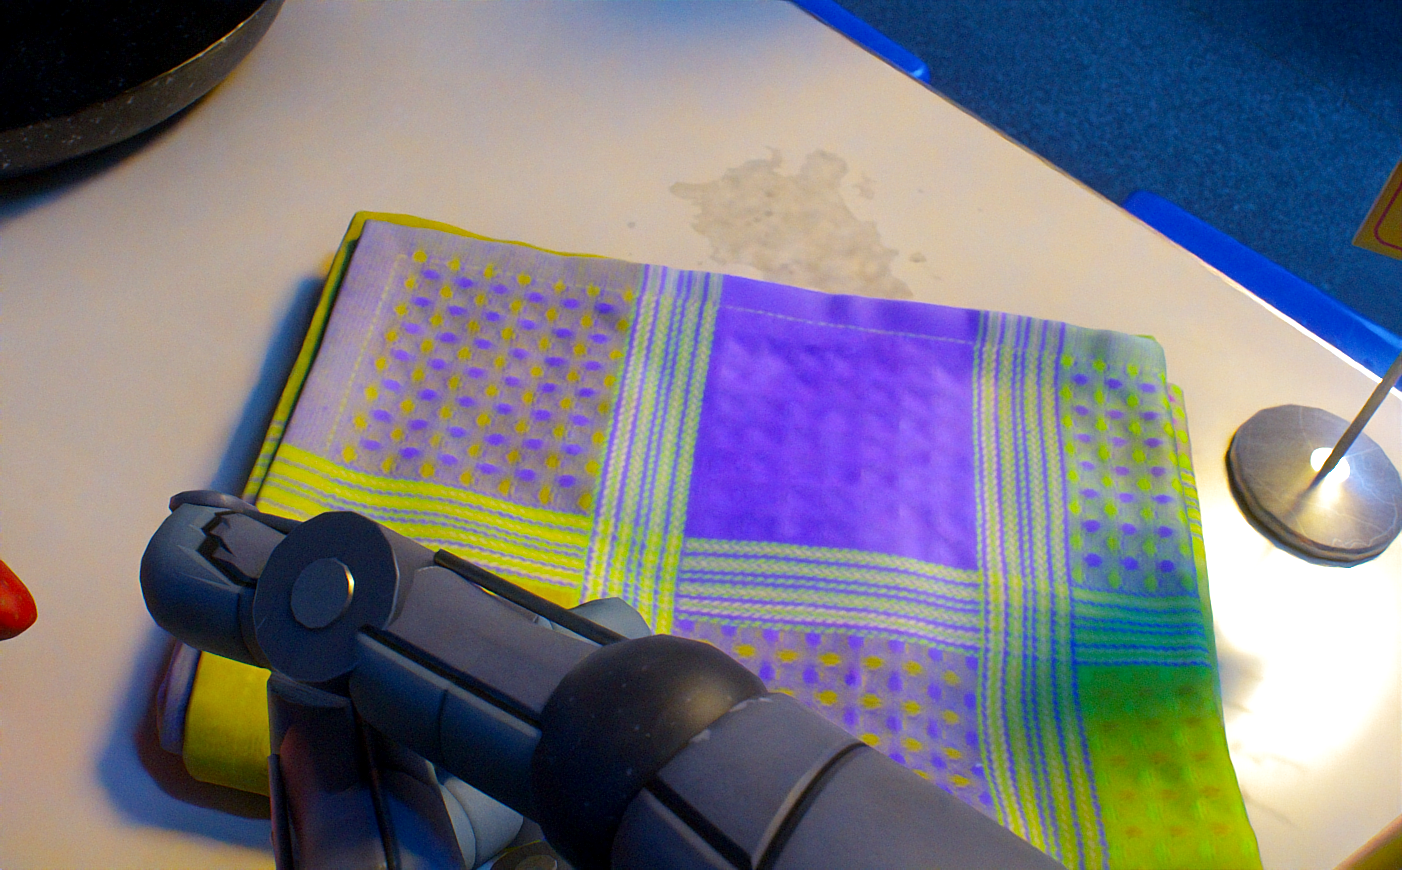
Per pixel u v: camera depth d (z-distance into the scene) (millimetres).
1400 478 376
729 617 292
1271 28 2058
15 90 382
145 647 270
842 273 398
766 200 416
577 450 316
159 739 244
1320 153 1817
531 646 132
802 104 457
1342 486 358
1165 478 339
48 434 304
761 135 440
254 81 415
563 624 138
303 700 154
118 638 270
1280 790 295
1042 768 277
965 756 278
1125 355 362
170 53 408
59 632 268
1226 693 313
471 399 320
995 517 326
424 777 143
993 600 307
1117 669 299
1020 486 334
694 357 345
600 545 302
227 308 345
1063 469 339
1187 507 343
